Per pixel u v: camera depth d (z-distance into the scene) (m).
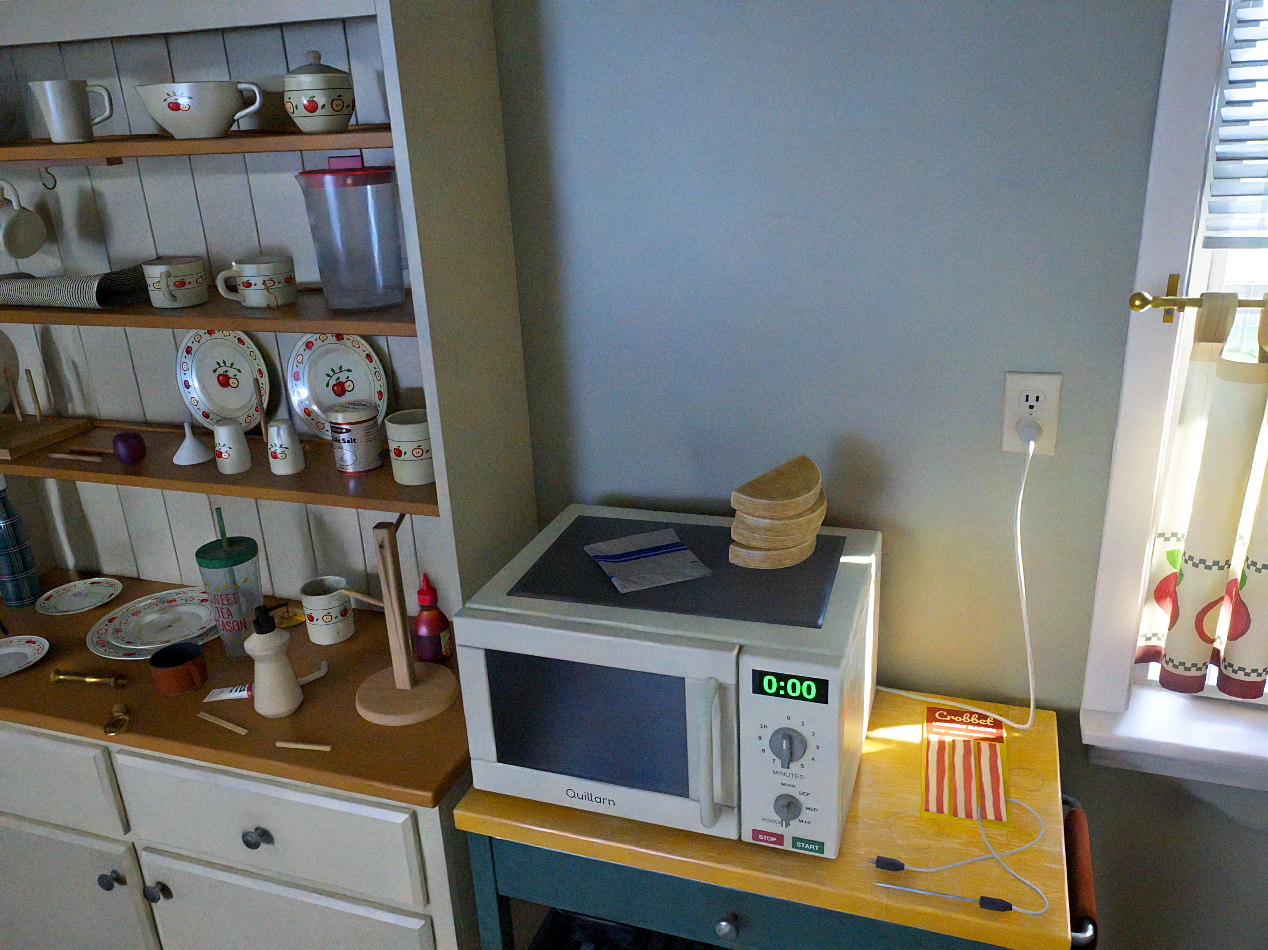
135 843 1.668
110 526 2.017
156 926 1.731
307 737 1.492
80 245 1.792
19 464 1.684
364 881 1.478
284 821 1.491
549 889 1.321
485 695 1.274
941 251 1.326
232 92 1.418
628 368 1.535
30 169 1.771
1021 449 1.375
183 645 1.676
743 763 1.177
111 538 2.028
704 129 1.374
